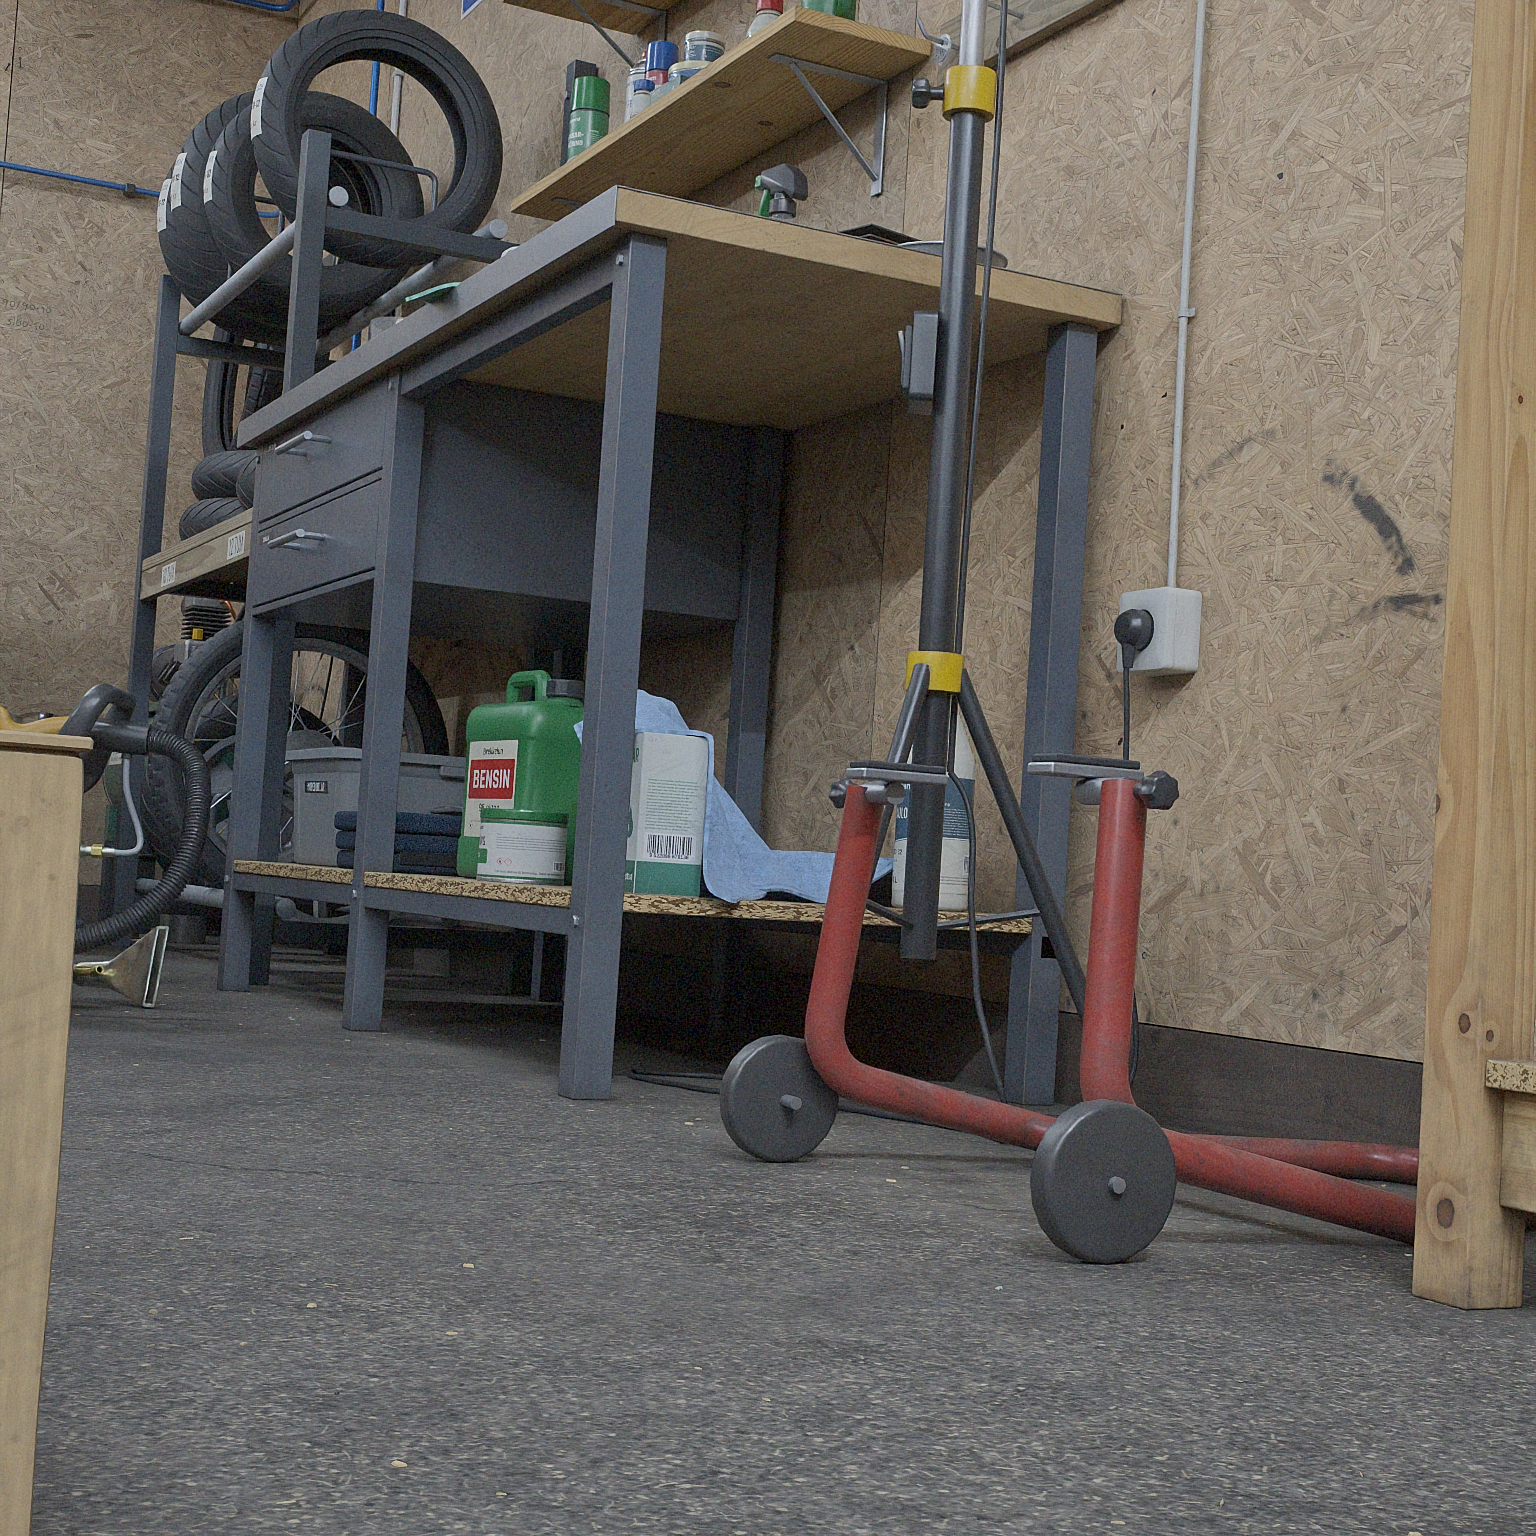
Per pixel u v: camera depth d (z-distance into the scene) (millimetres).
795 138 3174
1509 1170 1291
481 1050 2625
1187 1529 799
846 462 2960
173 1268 1166
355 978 2794
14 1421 600
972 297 2023
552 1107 2057
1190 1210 1635
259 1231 1295
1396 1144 1955
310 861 3307
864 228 2587
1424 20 2035
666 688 3422
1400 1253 1490
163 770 3975
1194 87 2319
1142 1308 1228
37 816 606
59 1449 810
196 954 4451
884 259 2281
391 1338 1031
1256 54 2250
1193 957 2226
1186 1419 970
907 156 2880
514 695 2775
